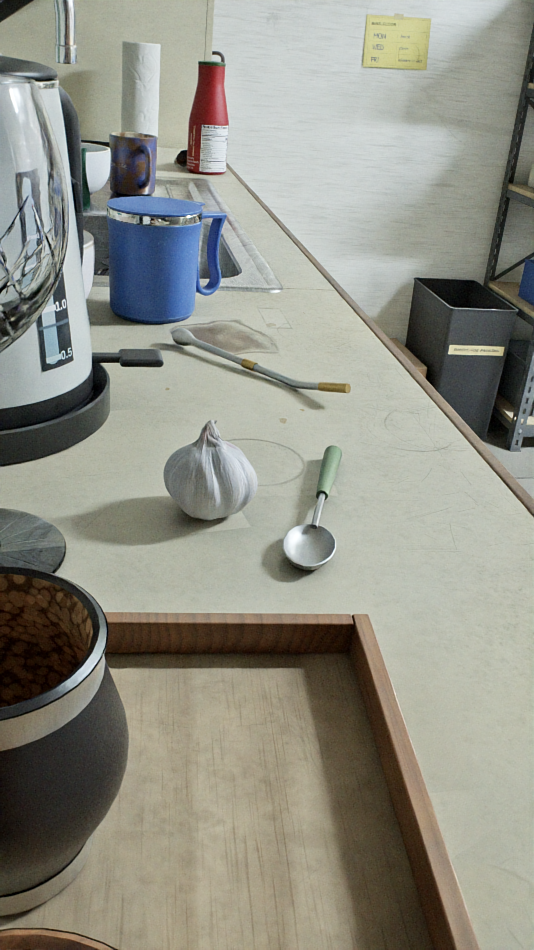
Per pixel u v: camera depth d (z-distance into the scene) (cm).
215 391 62.9
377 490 51.0
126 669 34.0
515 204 285.1
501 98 267.3
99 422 54.8
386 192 275.7
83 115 193.0
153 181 137.8
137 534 44.2
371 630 35.0
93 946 14.6
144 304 74.9
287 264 101.4
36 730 20.4
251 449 54.6
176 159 169.8
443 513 49.1
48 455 51.4
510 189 274.9
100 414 54.7
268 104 256.4
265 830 27.6
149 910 24.6
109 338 71.7
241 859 26.5
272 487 50.1
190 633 34.7
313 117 260.5
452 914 23.4
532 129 273.8
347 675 34.9
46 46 184.7
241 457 45.1
